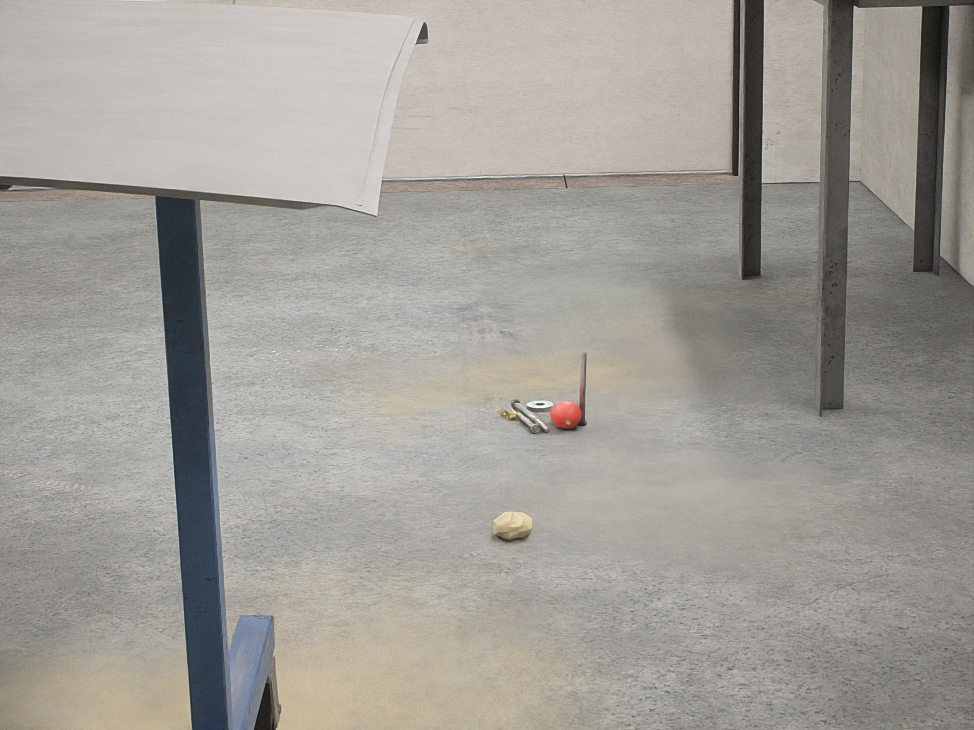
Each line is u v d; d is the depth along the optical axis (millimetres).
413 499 3081
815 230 5017
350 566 2808
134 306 4392
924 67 4410
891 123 5205
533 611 2630
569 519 2975
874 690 2366
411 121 5801
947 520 2930
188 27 1833
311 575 2777
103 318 4290
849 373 3718
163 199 1744
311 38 1798
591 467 3213
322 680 2433
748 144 4456
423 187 5758
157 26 1827
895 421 3416
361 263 4769
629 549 2846
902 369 3736
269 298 4435
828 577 2722
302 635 2571
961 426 3379
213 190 1188
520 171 5841
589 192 5614
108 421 3533
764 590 2682
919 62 4850
